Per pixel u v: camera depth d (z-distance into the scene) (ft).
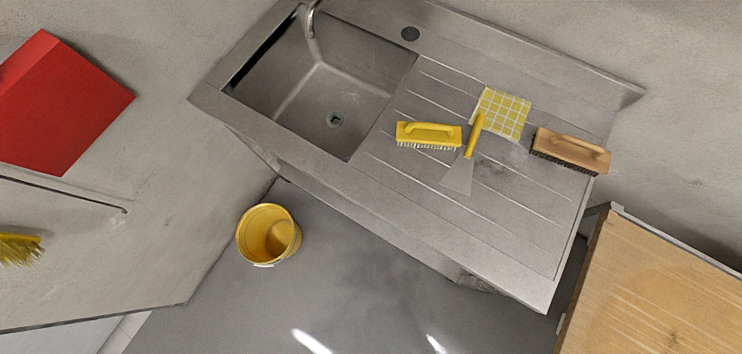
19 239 2.025
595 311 2.089
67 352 4.039
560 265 2.137
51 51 1.639
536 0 2.182
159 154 2.987
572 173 2.396
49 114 1.800
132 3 2.102
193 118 3.156
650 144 2.682
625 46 2.094
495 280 2.119
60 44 1.662
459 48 2.868
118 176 2.689
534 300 2.062
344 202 4.639
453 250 2.204
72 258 2.644
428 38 2.925
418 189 2.393
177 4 2.401
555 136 2.272
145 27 2.270
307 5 3.151
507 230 2.244
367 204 2.350
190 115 3.101
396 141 2.550
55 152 1.954
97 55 2.068
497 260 2.167
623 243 2.248
